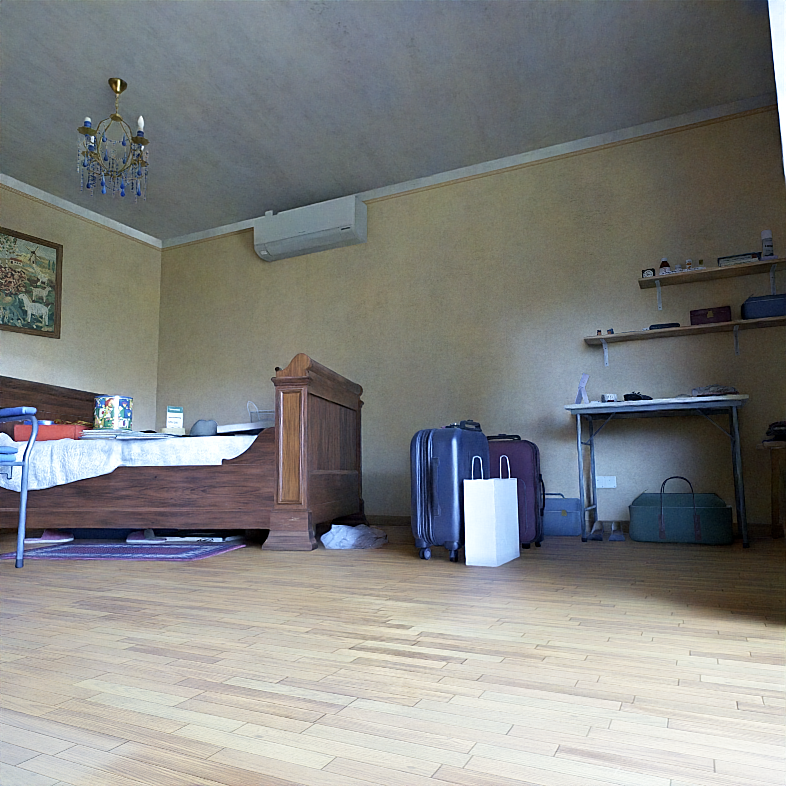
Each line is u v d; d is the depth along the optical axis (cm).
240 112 364.2
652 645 131.6
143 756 82.7
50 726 93.1
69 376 470.0
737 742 84.6
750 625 147.2
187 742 86.9
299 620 158.1
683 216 365.6
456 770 77.7
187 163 423.0
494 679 111.5
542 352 394.6
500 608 168.8
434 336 429.7
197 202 483.9
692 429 351.3
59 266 465.2
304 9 283.9
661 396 360.4
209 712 97.7
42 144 396.4
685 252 363.0
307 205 491.6
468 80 337.1
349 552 291.4
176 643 138.0
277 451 312.6
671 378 359.1
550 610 165.6
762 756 80.4
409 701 101.3
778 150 346.9
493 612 164.2
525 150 411.7
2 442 343.3
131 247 530.9
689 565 239.2
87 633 147.8
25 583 218.2
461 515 254.9
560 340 390.3
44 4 278.9
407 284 443.7
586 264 388.1
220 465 318.8
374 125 379.7
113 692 107.3
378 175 443.7
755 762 78.8
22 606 179.5
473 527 248.5
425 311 434.9
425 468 262.5
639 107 364.4
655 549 287.9
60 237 471.1
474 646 132.6
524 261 406.4
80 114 364.1
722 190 357.6
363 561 261.4
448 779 75.5
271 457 314.5
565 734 87.9
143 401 531.3
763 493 332.6
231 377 508.0
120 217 510.1
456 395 417.7
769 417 335.1
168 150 405.8
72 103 353.3
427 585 204.3
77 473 331.9
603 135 391.8
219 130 383.0
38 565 262.0
